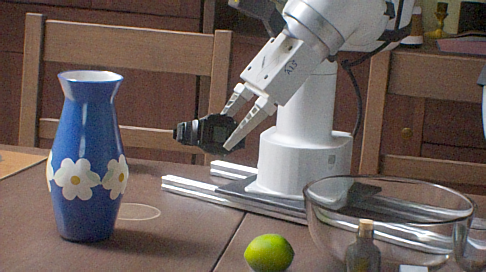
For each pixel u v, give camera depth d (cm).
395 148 297.4
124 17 311.7
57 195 139.5
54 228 146.1
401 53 207.0
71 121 137.6
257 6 126.1
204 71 214.3
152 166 180.6
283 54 127.1
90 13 313.1
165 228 149.3
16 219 148.8
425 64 206.4
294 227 153.6
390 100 294.7
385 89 207.4
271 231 151.1
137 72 314.8
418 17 292.4
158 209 157.6
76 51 217.4
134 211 155.9
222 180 175.1
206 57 213.9
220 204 162.1
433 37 320.4
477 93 205.3
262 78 127.4
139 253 138.7
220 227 151.3
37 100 218.9
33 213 151.9
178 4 308.3
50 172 139.3
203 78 305.7
